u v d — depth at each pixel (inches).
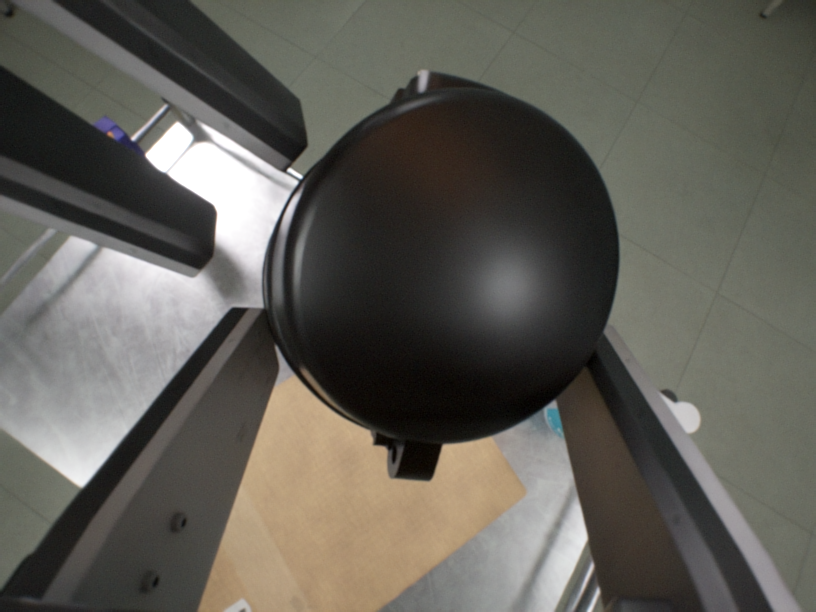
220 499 2.91
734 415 55.94
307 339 2.44
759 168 66.35
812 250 63.30
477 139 2.34
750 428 55.65
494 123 2.38
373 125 2.29
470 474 19.54
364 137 2.28
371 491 19.05
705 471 2.21
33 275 53.78
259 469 18.93
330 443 19.43
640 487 2.28
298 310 2.40
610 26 71.45
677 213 63.11
